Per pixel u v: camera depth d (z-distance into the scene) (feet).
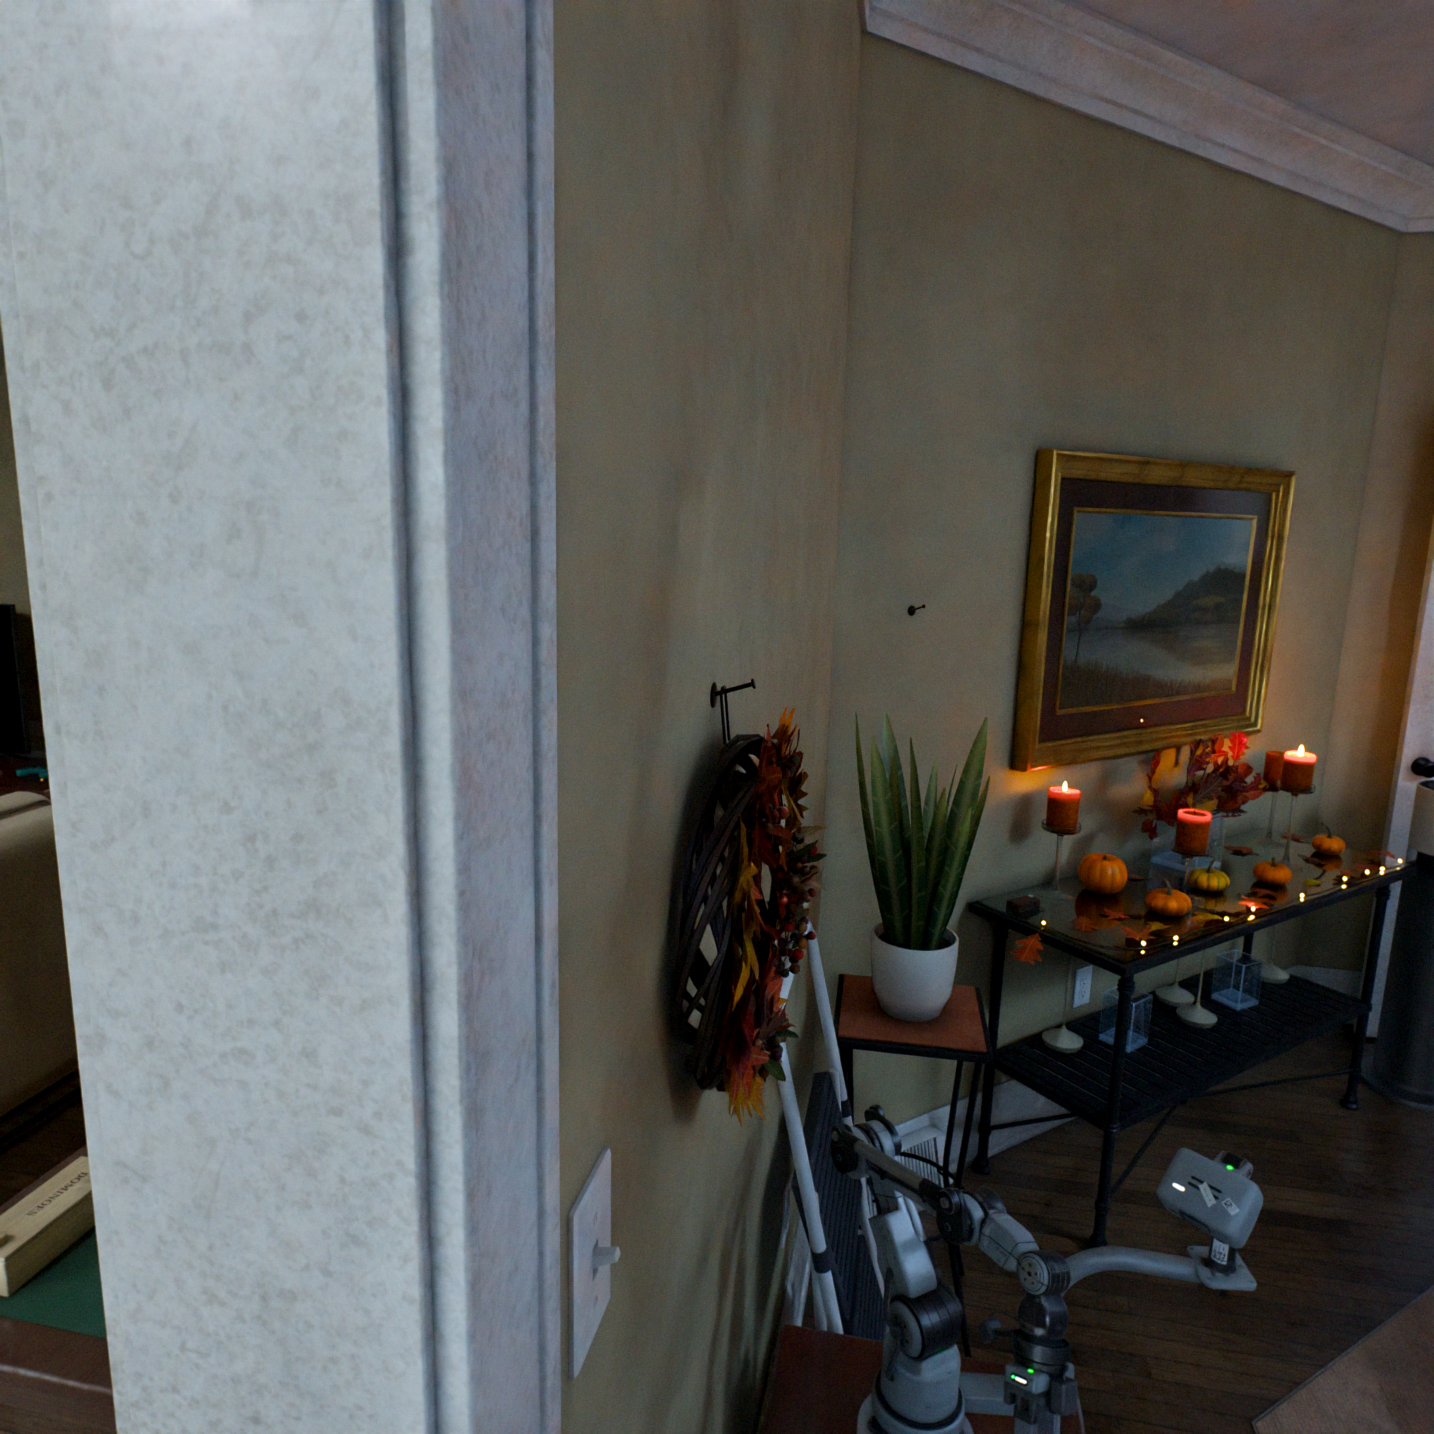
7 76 1.156
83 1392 3.567
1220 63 7.668
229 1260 1.408
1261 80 7.935
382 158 1.084
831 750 7.312
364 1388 1.398
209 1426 1.473
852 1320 5.545
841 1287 5.123
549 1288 1.681
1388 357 10.493
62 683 1.291
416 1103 1.298
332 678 1.208
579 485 1.792
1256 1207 3.631
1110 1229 8.132
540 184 1.357
